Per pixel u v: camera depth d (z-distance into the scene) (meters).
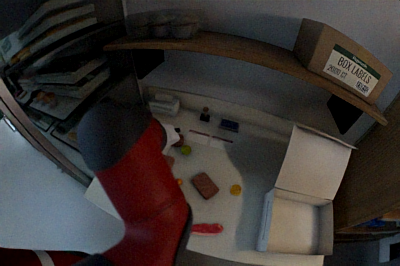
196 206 0.492
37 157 1.514
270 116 0.660
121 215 0.132
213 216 0.471
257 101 0.650
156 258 0.103
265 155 0.630
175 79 0.701
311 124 0.617
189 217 0.157
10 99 0.174
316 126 0.611
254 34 0.422
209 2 0.372
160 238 0.119
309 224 0.427
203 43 0.334
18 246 0.676
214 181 0.552
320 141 0.399
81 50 0.639
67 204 1.198
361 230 0.448
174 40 0.351
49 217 1.054
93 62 0.513
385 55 0.187
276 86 0.554
